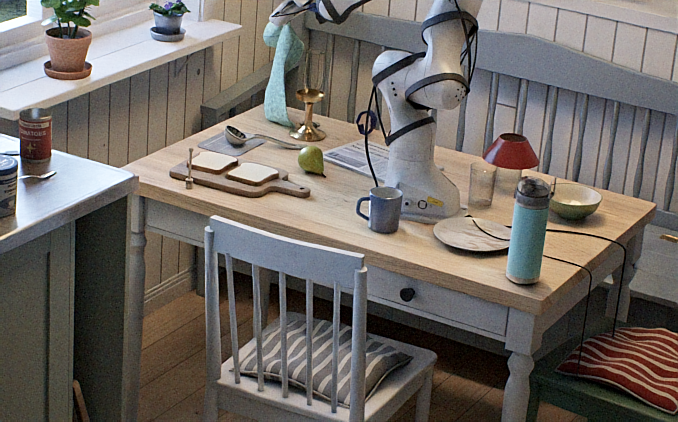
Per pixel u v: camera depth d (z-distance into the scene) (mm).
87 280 3997
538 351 4778
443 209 4089
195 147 4458
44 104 4284
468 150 5315
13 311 3629
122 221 3884
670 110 4860
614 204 4299
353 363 3668
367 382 3858
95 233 3938
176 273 5299
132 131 4880
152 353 4955
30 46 4571
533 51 5027
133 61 4626
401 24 5231
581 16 4980
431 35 4016
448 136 5337
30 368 3739
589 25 4976
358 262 3555
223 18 5155
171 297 5283
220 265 5276
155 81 4918
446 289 3884
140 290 4372
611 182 5094
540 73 5038
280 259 3622
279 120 4655
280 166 4373
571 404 4012
